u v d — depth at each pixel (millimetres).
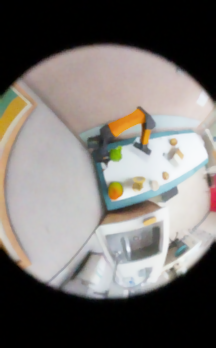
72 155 432
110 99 302
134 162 654
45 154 216
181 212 872
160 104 311
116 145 726
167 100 249
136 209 560
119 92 255
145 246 400
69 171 359
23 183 109
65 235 171
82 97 252
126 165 665
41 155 195
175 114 373
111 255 331
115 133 321
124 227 383
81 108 324
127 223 386
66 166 343
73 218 260
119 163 682
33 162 157
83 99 267
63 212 223
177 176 525
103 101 311
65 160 346
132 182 624
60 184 266
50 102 198
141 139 492
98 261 137
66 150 375
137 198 586
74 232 220
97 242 313
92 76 136
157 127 599
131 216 456
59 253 97
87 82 166
